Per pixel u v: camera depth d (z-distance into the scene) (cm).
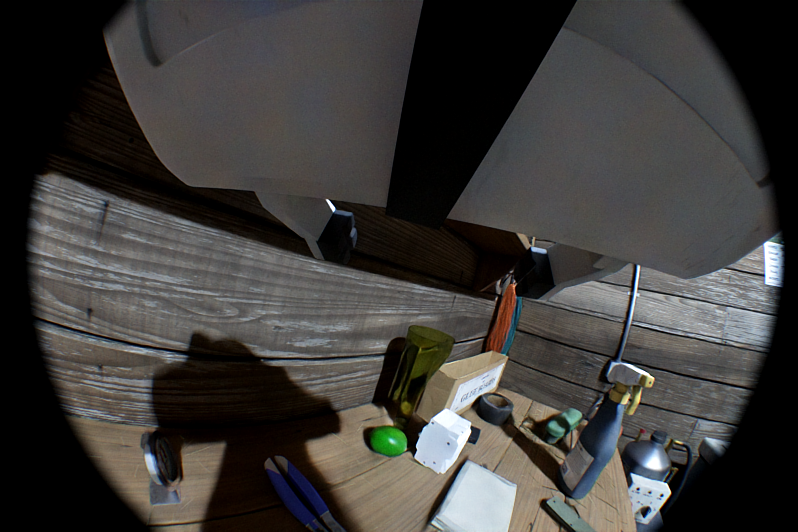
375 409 38.9
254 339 23.8
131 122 9.6
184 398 16.1
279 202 6.0
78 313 7.1
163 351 15.3
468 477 21.7
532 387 98.5
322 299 31.0
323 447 24.3
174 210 15.5
